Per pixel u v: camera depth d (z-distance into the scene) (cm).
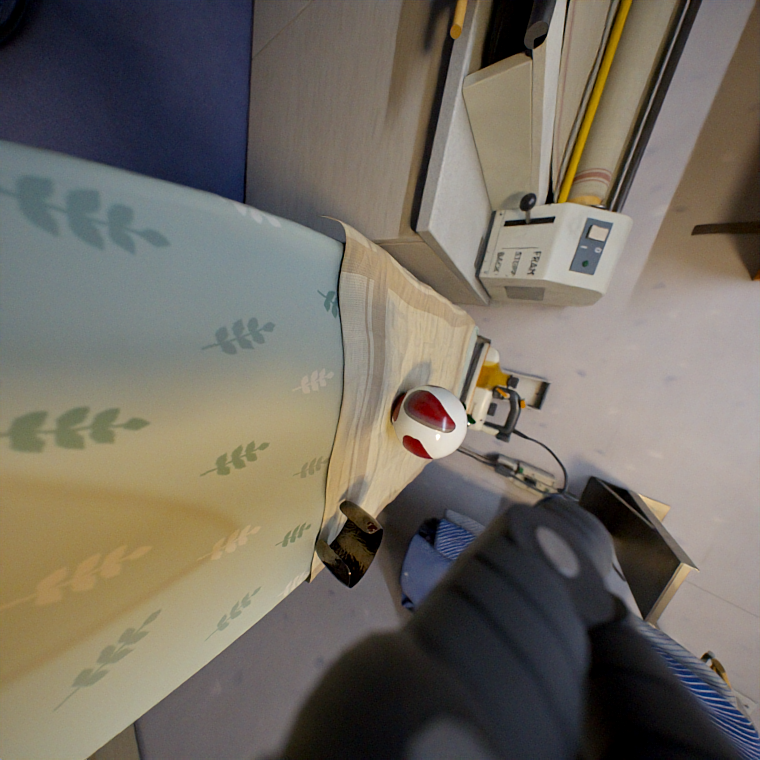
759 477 54.8
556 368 75.5
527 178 44.4
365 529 21.5
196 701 58.7
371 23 40.8
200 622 14.6
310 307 14.7
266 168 62.5
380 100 41.0
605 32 50.8
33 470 7.6
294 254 12.8
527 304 78.7
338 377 18.8
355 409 21.7
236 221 10.2
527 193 48.4
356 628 79.1
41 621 8.7
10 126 44.3
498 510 89.5
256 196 66.5
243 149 74.1
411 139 38.2
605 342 68.3
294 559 20.9
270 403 14.2
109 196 7.3
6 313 6.4
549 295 62.9
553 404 76.8
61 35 45.8
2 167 5.9
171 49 57.1
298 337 14.6
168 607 12.6
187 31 58.3
